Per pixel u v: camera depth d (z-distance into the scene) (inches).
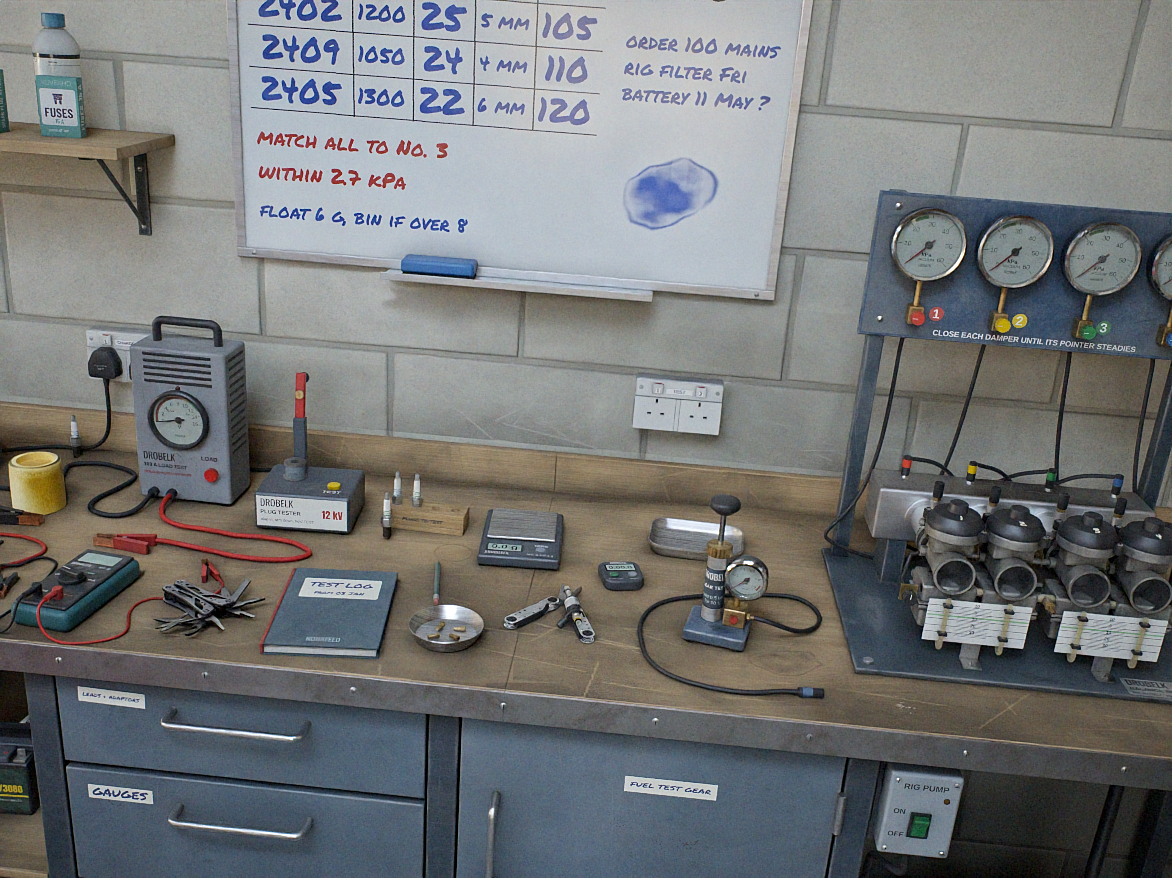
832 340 74.33
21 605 57.51
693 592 66.09
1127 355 65.03
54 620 57.14
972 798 85.99
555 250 73.14
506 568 67.33
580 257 73.17
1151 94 67.55
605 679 56.89
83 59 71.77
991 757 54.40
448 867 60.86
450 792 59.11
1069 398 74.45
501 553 67.27
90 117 73.02
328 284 75.69
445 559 67.89
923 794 55.84
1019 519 59.04
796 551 72.14
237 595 60.70
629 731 55.49
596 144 70.58
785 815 57.96
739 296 73.11
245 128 71.94
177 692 58.23
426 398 78.00
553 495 77.89
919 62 67.91
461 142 71.19
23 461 70.39
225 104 72.05
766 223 71.48
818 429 76.58
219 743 59.16
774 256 72.02
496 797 58.41
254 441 78.84
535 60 69.10
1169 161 68.78
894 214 63.26
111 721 59.21
